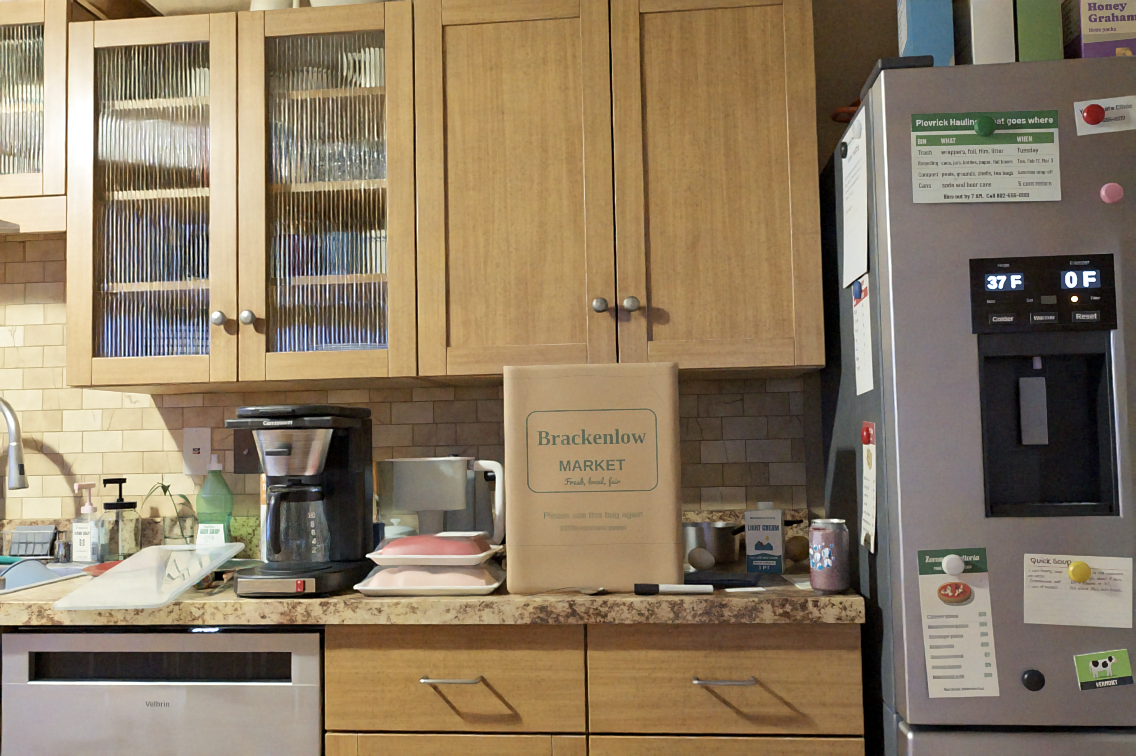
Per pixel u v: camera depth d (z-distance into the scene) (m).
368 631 1.720
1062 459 1.546
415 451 2.353
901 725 1.525
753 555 1.934
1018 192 1.497
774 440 2.269
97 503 2.426
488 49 2.039
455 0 2.045
